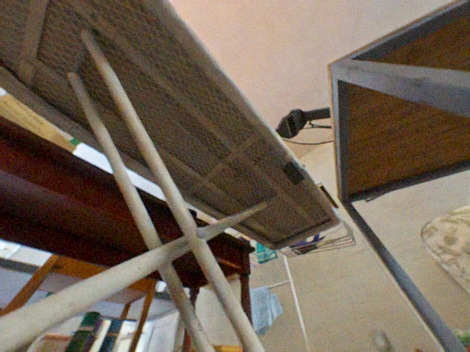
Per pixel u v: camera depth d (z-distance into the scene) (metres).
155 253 0.209
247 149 0.473
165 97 0.378
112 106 0.388
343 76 0.301
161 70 0.344
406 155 0.478
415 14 1.655
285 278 1.842
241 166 0.511
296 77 1.993
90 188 0.426
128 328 4.962
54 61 0.331
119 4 0.282
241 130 0.435
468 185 1.229
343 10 1.626
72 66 0.337
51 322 0.125
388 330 1.136
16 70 0.340
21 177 0.343
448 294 1.042
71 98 0.375
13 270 1.074
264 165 0.510
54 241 0.571
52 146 0.385
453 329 0.826
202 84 0.363
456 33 0.303
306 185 0.533
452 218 0.958
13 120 0.384
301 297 1.627
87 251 0.618
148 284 0.816
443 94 0.158
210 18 1.643
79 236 0.626
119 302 0.895
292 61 1.888
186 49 0.303
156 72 0.344
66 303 0.133
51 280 0.666
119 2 0.280
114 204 0.447
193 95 0.376
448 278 1.074
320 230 0.711
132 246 0.687
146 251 0.719
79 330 0.626
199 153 0.478
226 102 0.389
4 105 0.377
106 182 0.454
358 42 1.790
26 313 0.118
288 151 0.446
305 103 2.192
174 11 0.269
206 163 0.502
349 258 1.516
